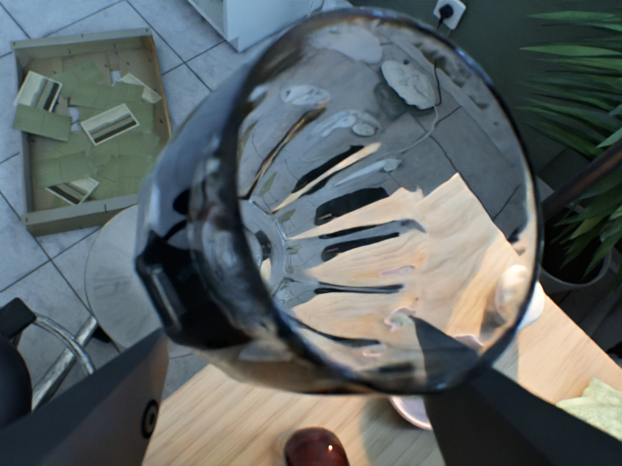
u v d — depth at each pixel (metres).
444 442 0.106
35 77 1.445
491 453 0.087
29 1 1.598
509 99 1.440
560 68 1.262
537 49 0.970
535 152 1.470
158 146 1.442
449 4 1.382
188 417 0.466
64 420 0.082
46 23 1.573
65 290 1.257
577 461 0.071
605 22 0.695
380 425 0.486
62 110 1.451
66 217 1.248
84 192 1.348
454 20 1.398
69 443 0.078
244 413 0.474
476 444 0.092
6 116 1.426
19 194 1.340
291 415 0.479
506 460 0.082
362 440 0.478
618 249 1.461
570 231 1.284
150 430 0.108
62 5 1.610
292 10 1.658
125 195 1.293
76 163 1.382
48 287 1.254
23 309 0.668
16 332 0.657
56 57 1.521
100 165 1.386
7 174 1.358
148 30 1.514
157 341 0.114
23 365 0.584
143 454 0.106
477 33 1.390
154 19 1.637
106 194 1.356
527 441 0.076
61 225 1.276
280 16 1.637
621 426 0.490
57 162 1.379
